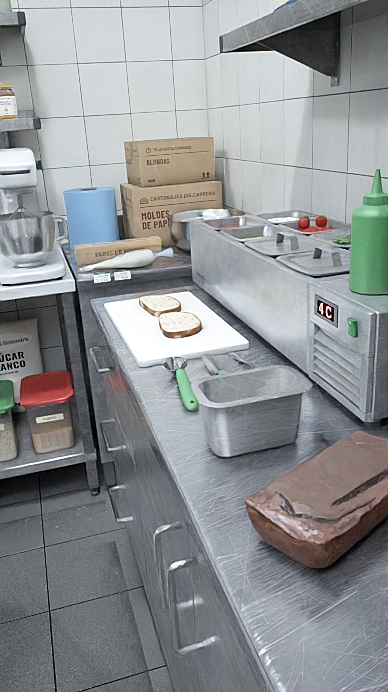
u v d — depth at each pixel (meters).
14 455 2.193
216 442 0.858
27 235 1.876
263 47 1.574
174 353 1.237
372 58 1.377
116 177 2.556
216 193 2.363
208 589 0.774
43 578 1.880
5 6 2.091
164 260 2.142
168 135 2.561
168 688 1.489
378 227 0.881
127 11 2.354
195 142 2.307
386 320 0.853
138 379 1.159
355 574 0.638
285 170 1.917
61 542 2.039
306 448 0.884
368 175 1.468
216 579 0.663
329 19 1.331
